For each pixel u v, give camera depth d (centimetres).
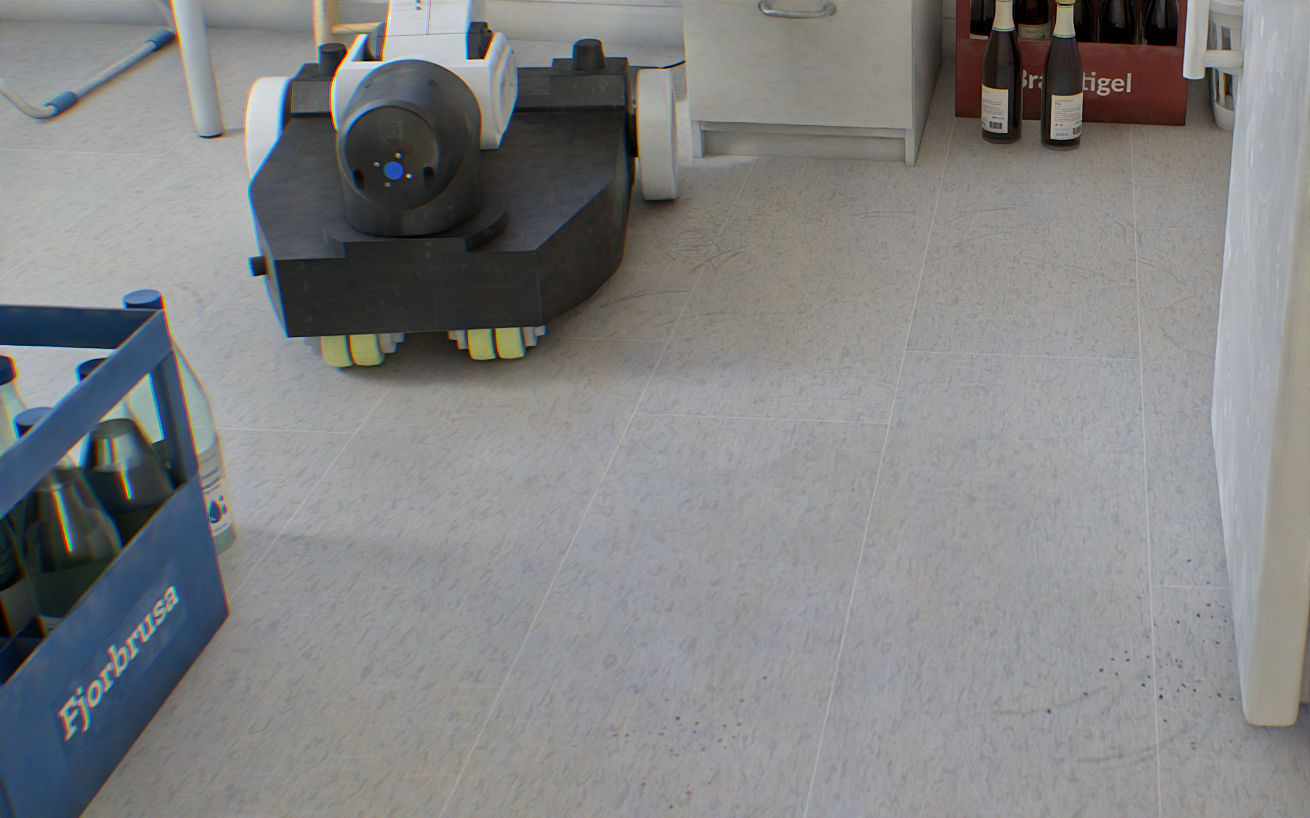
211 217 255.4
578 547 184.6
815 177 278.1
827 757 157.0
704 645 170.7
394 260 207.9
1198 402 217.8
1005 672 168.8
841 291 241.8
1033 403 216.0
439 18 228.7
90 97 296.9
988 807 152.1
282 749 155.1
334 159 233.3
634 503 192.5
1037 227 264.0
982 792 153.8
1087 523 192.6
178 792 149.8
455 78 215.6
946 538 188.9
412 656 167.4
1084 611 178.1
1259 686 155.4
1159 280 249.1
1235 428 175.5
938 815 151.0
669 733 159.1
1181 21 297.2
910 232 260.5
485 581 178.6
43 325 157.5
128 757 153.4
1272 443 145.3
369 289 208.9
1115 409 215.4
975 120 304.1
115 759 151.8
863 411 212.5
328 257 206.4
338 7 299.5
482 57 228.1
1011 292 243.7
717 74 275.1
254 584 176.6
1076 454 205.5
